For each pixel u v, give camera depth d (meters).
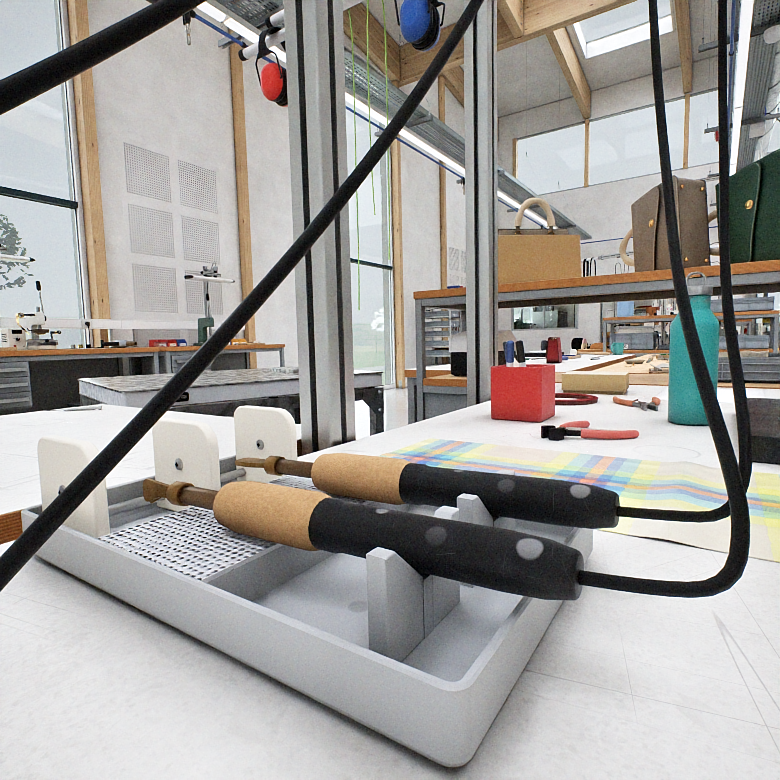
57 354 3.768
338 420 0.707
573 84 10.281
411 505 0.393
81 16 4.492
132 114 4.999
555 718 0.186
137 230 5.087
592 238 11.649
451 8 7.851
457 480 0.297
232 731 0.184
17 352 3.553
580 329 11.980
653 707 0.191
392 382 9.340
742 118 5.473
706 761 0.166
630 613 0.256
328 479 0.347
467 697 0.158
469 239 1.167
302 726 0.185
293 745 0.177
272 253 6.614
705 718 0.185
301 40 0.676
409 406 2.498
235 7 3.350
